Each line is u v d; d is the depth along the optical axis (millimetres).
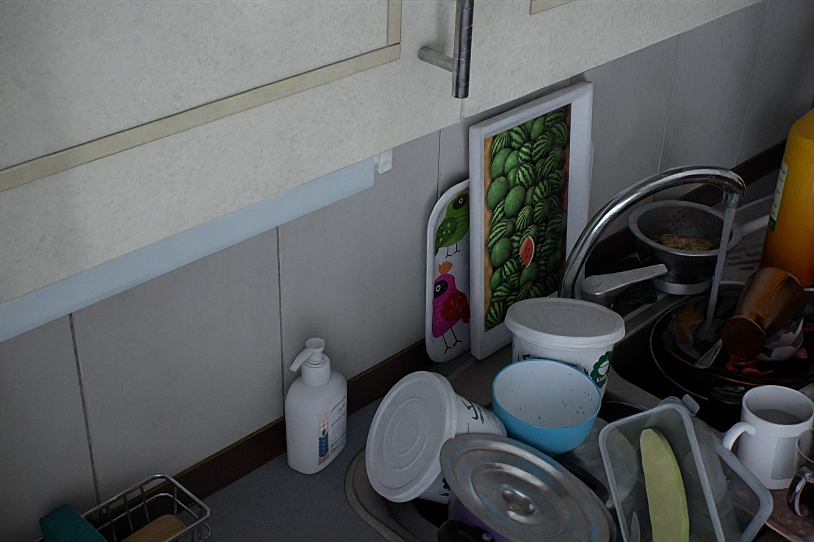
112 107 649
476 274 1489
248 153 737
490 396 1486
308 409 1303
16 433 1116
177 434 1277
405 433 1296
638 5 992
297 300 1333
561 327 1418
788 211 1686
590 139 1569
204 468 1321
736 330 1561
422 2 797
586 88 1524
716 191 1975
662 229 1781
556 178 1568
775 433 1303
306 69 744
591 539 1184
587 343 1386
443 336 1548
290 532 1272
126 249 696
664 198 1879
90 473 1206
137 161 677
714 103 1874
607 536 1195
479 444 1261
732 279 1761
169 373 1231
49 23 601
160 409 1243
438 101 851
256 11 696
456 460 1215
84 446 1185
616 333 1408
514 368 1393
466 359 1559
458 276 1531
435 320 1529
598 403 1343
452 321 1559
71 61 619
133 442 1233
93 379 1159
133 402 1210
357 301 1413
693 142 1875
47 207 645
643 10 1001
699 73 1800
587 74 1578
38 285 661
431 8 806
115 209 679
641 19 1004
